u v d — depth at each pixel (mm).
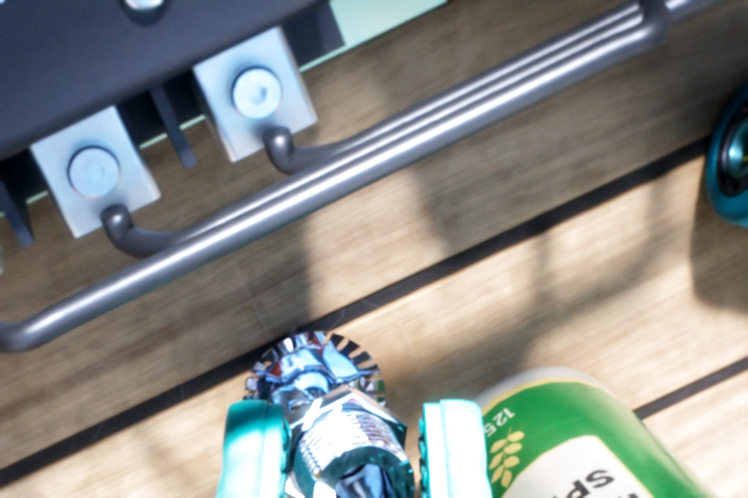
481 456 281
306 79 291
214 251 221
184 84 252
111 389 309
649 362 335
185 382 313
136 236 232
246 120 239
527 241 316
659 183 317
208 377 314
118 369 308
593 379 330
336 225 305
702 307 332
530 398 316
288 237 304
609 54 222
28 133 213
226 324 309
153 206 295
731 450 351
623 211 318
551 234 316
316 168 226
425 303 317
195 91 243
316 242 306
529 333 325
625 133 310
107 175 234
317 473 274
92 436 314
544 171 310
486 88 226
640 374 336
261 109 235
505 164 307
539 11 295
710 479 353
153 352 308
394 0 286
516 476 299
